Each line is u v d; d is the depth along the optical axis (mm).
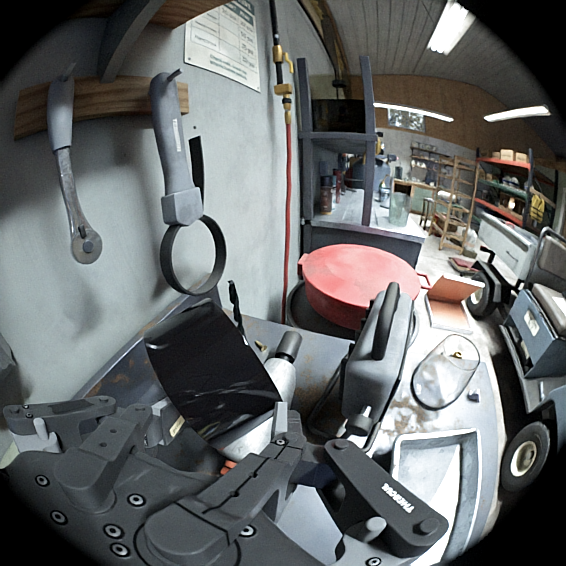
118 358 227
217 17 168
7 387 67
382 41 1638
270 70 429
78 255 131
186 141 283
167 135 185
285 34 417
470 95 2122
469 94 2122
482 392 192
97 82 96
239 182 458
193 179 262
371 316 188
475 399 188
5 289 85
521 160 1251
